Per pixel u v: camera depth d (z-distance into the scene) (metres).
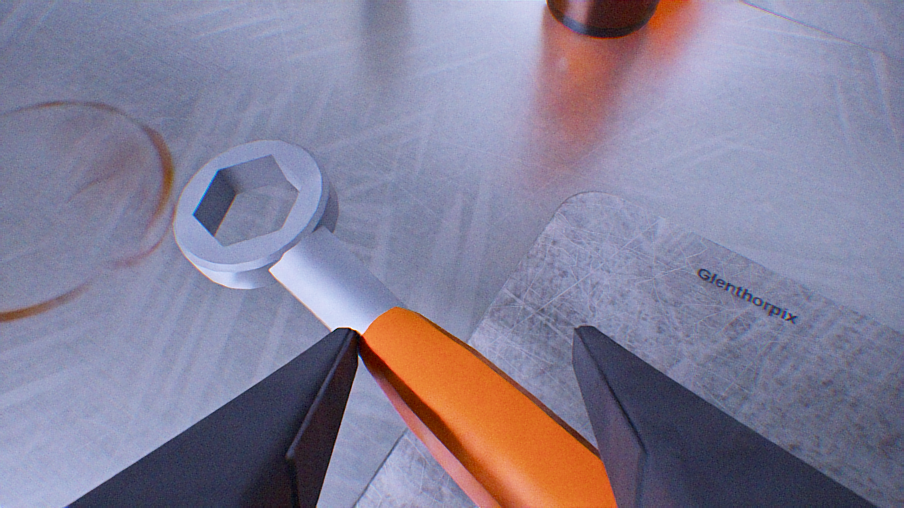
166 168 0.307
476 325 0.246
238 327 0.262
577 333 0.144
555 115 0.332
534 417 0.126
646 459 0.093
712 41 0.368
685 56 0.360
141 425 0.239
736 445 0.092
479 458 0.123
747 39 0.370
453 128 0.326
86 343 0.256
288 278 0.161
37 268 0.275
